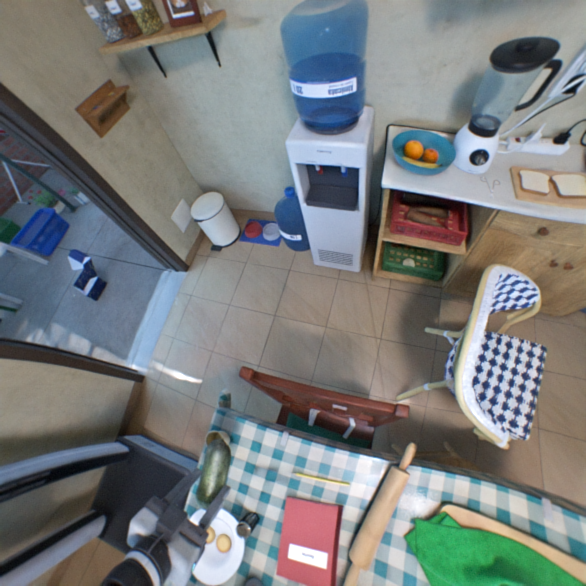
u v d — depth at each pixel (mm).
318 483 647
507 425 844
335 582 528
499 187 816
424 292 1586
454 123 934
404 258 1595
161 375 1654
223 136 1372
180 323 1792
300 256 1844
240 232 2018
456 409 1275
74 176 1033
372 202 1570
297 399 775
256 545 595
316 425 985
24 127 820
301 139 904
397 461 647
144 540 284
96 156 1043
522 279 750
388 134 1018
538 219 781
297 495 640
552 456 1086
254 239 1969
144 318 1865
